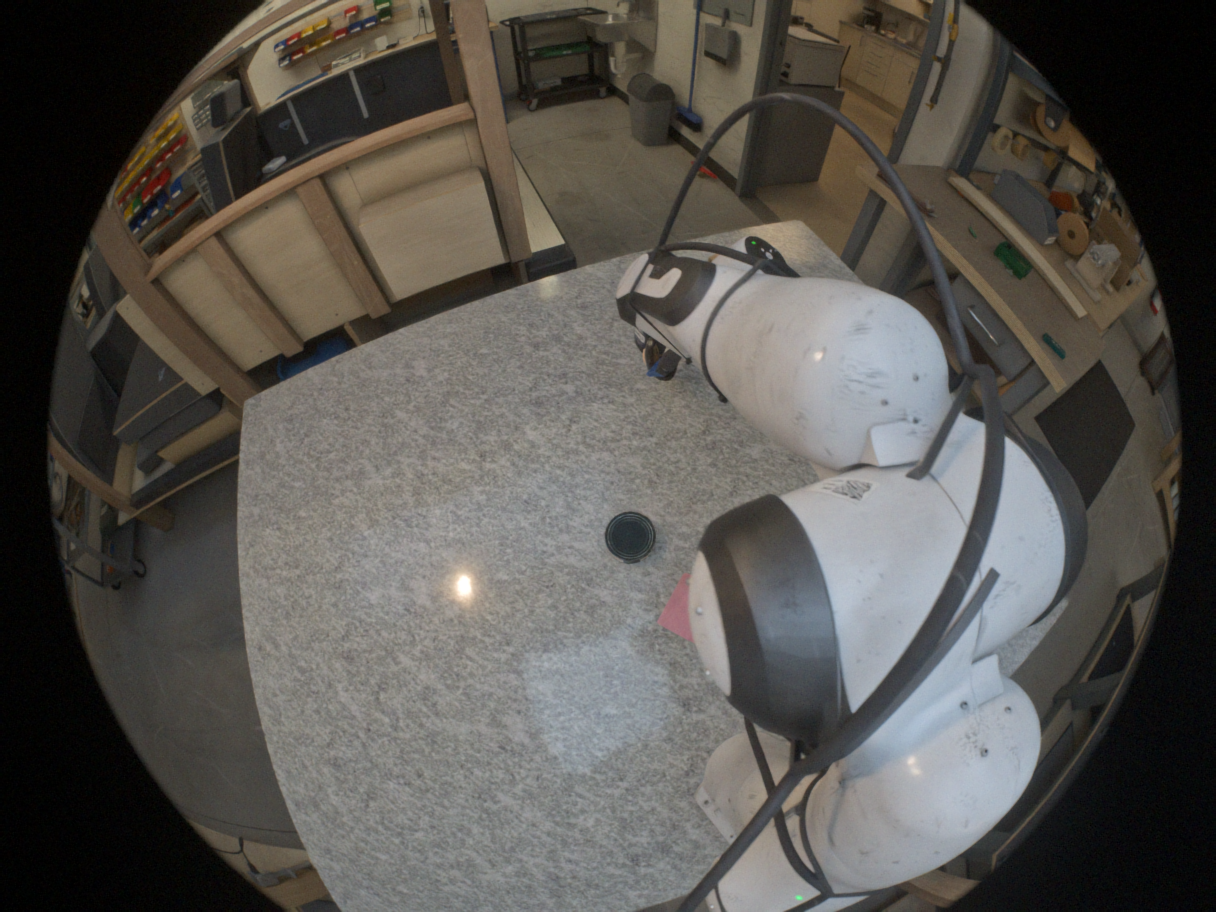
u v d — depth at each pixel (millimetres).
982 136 887
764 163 2277
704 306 298
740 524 167
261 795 966
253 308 867
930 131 1047
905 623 126
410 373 912
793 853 173
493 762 570
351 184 780
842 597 134
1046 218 908
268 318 916
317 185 712
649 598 691
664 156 2623
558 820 527
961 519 134
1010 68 634
